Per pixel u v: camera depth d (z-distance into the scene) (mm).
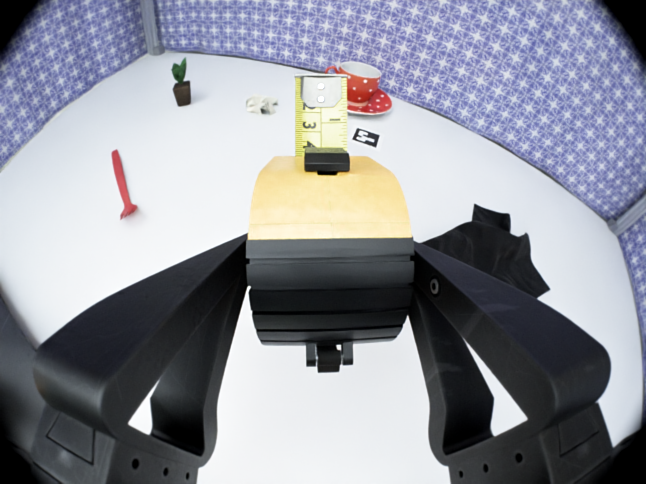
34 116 343
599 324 299
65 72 373
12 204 266
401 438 207
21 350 151
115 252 266
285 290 73
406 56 461
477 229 333
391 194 78
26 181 297
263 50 557
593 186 449
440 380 61
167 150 365
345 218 74
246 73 532
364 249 72
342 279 72
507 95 429
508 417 218
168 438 53
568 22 236
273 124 425
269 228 72
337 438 203
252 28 515
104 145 361
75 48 358
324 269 71
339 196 77
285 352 242
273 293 72
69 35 316
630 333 294
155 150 363
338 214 74
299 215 74
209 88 481
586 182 458
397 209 76
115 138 373
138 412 183
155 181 330
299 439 199
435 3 343
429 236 340
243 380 222
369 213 75
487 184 428
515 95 423
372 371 242
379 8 402
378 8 403
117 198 306
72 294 226
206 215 311
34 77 293
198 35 568
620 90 255
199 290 55
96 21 364
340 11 435
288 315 75
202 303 57
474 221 340
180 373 61
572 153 442
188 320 51
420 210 363
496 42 356
